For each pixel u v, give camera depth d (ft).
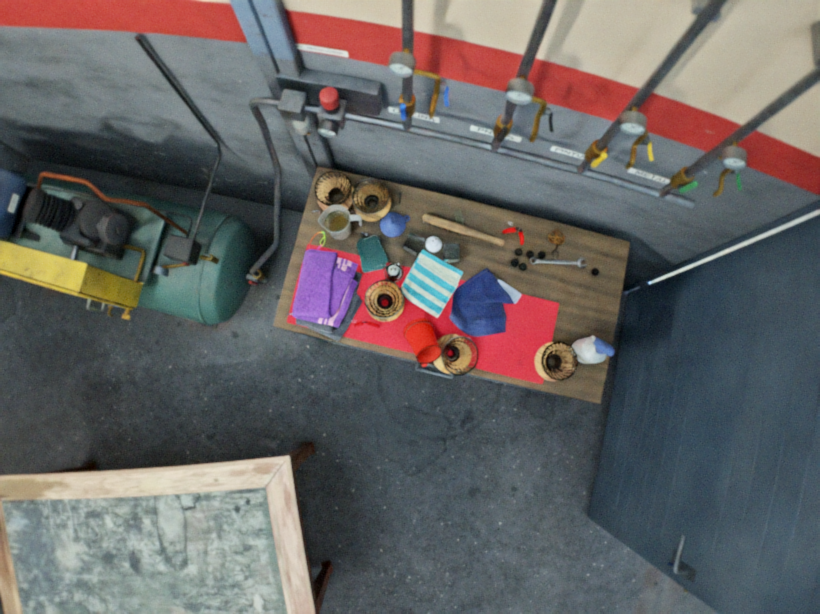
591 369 5.790
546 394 7.926
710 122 3.432
